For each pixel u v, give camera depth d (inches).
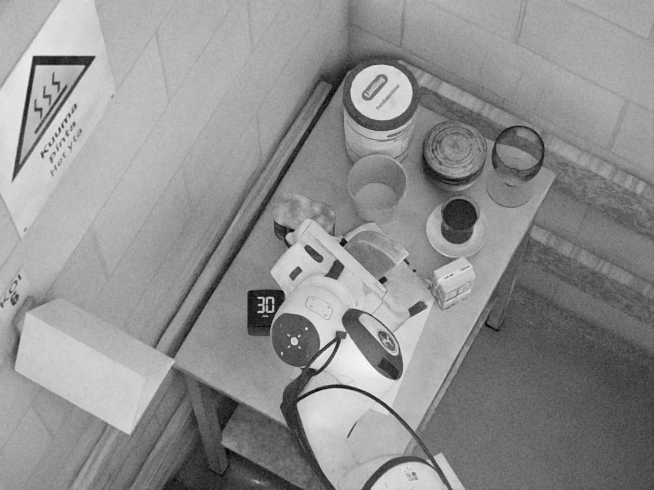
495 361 140.15
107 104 78.51
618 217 117.78
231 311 109.34
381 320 92.60
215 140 99.17
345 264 93.73
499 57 108.96
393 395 107.37
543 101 111.10
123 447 109.52
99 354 80.28
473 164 109.16
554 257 129.90
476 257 110.61
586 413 138.57
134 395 80.70
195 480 136.67
